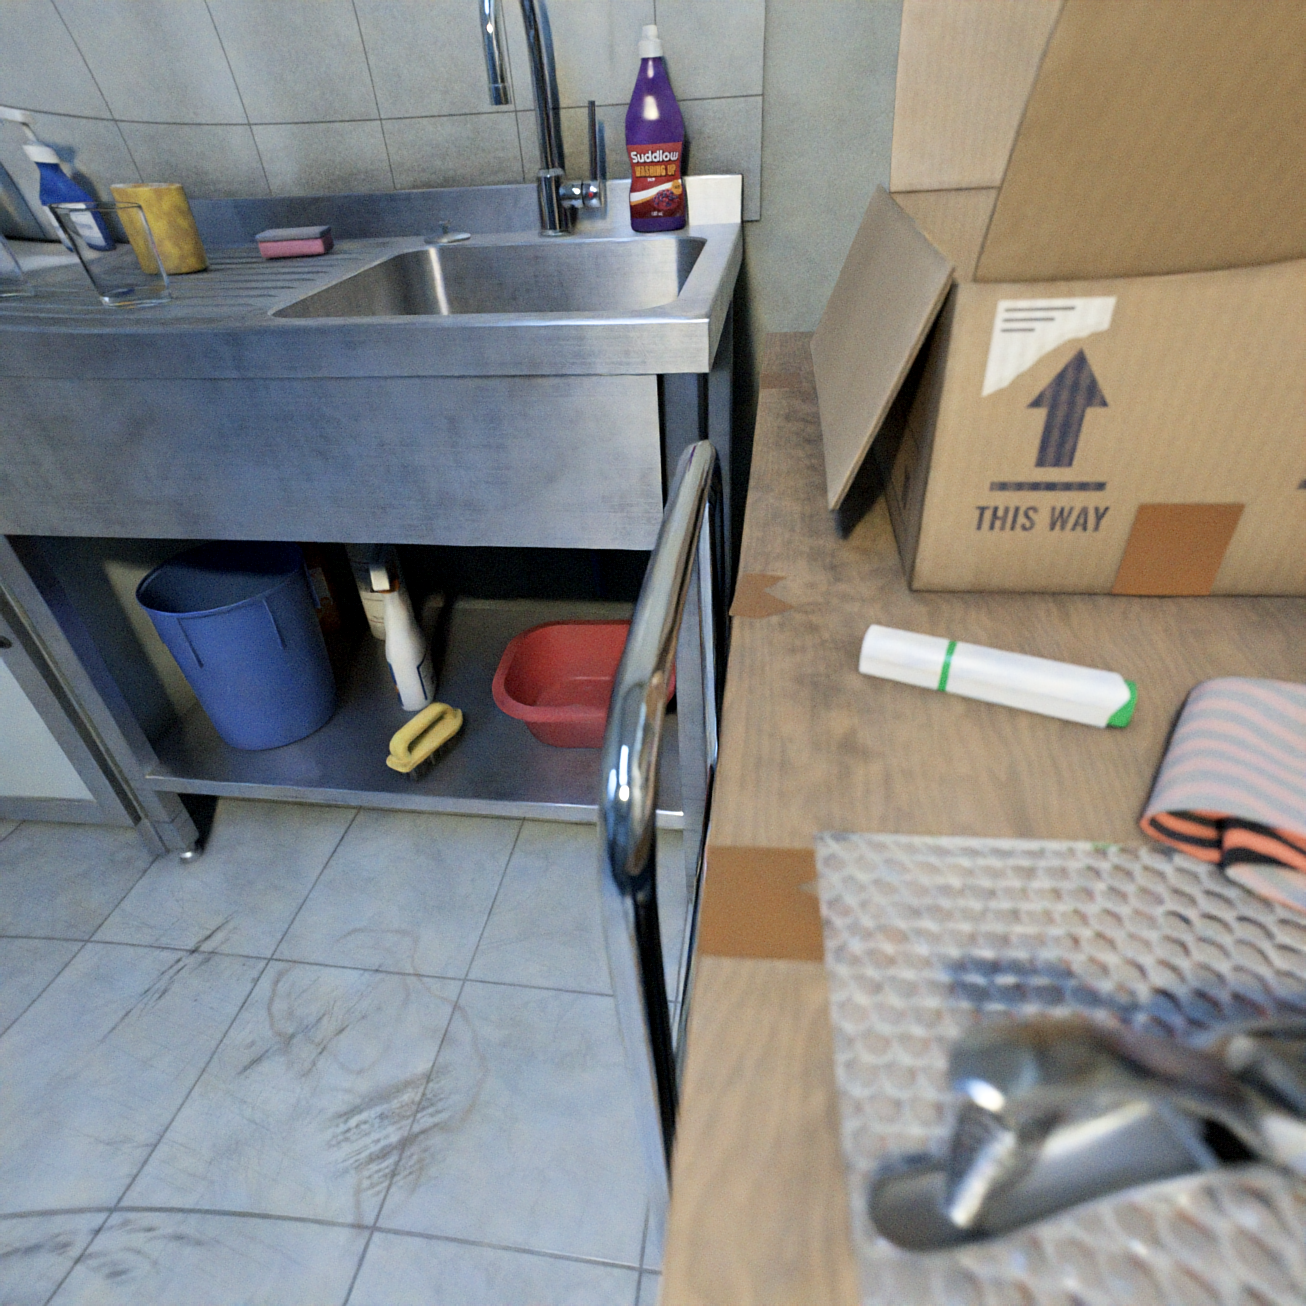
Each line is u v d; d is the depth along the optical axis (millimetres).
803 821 319
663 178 1075
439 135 1149
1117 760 337
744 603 454
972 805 321
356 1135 976
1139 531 414
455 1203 911
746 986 263
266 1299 862
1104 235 335
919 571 445
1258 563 417
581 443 794
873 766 342
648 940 334
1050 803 320
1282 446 383
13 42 1191
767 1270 201
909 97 615
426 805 1172
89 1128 1014
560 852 1317
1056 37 277
